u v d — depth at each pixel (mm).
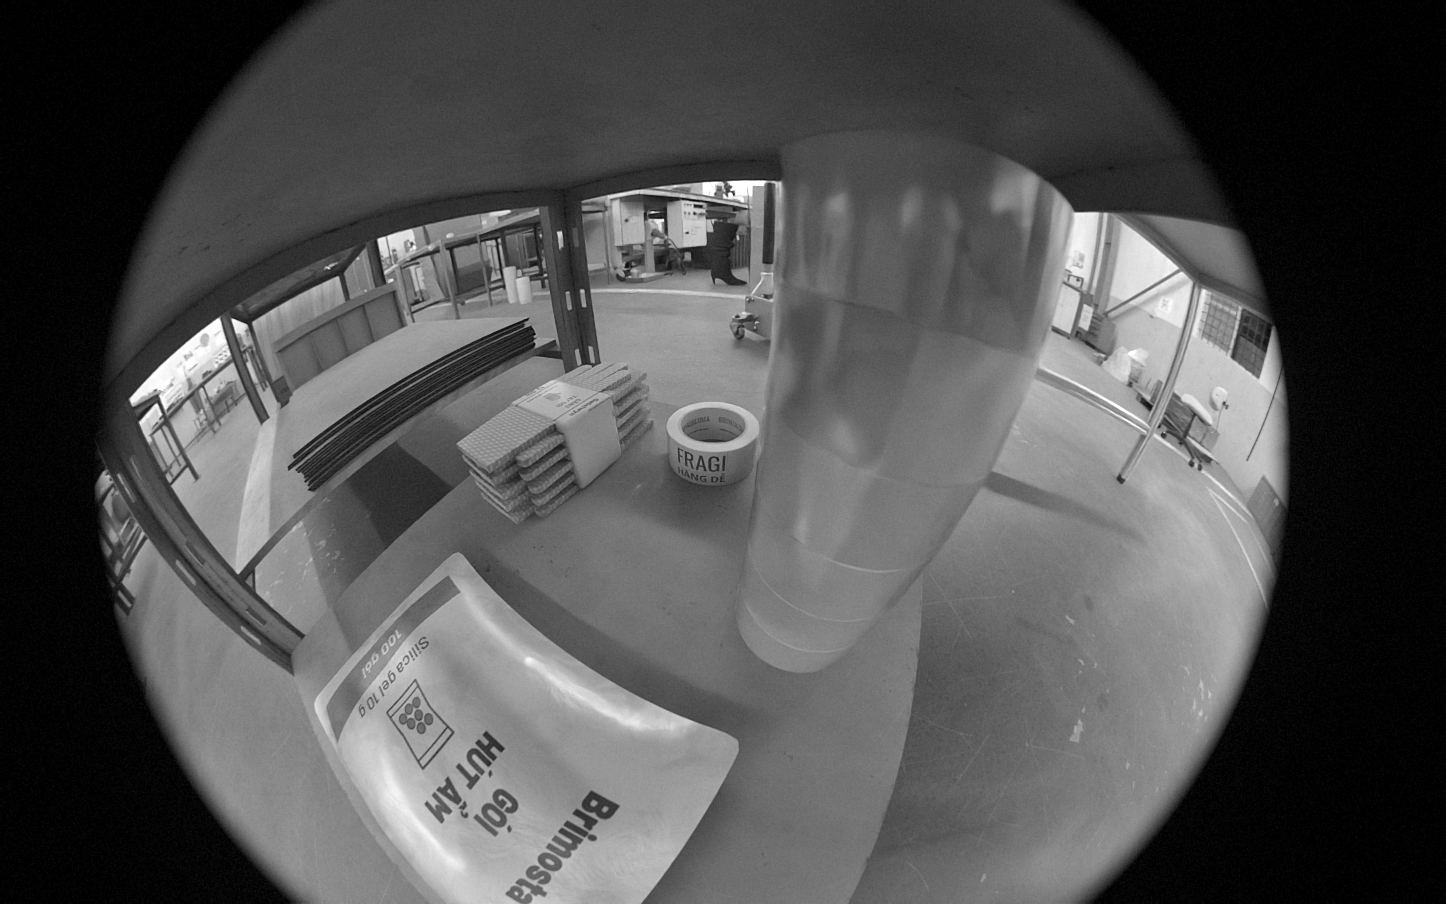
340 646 177
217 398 1902
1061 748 124
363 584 241
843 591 132
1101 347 2890
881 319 71
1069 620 256
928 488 89
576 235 2378
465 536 311
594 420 349
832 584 133
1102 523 374
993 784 139
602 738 141
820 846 101
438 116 72
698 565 290
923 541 106
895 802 168
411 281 5868
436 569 248
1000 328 56
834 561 125
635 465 404
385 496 523
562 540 313
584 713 153
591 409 341
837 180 60
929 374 71
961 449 79
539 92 86
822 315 85
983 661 265
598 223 2207
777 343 114
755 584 184
